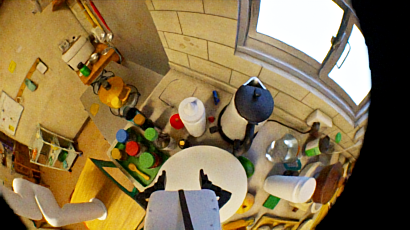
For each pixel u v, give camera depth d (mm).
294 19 196
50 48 941
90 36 1307
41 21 702
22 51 617
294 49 257
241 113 271
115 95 578
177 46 521
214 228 69
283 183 165
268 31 299
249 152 378
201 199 124
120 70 886
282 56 288
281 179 189
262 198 252
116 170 1237
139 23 533
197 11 317
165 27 462
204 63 502
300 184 101
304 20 169
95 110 746
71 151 1259
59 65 1121
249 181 316
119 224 280
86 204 281
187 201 122
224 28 310
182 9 342
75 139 1610
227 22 288
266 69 313
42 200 117
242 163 321
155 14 427
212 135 461
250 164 303
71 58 949
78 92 1478
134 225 278
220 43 366
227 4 243
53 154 982
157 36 543
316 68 215
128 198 358
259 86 309
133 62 1066
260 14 275
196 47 454
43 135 1081
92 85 868
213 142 445
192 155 360
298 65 253
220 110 506
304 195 71
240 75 417
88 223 268
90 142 1536
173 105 579
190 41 447
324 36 132
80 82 1460
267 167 317
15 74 597
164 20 430
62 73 1190
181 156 367
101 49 1133
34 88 854
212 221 80
